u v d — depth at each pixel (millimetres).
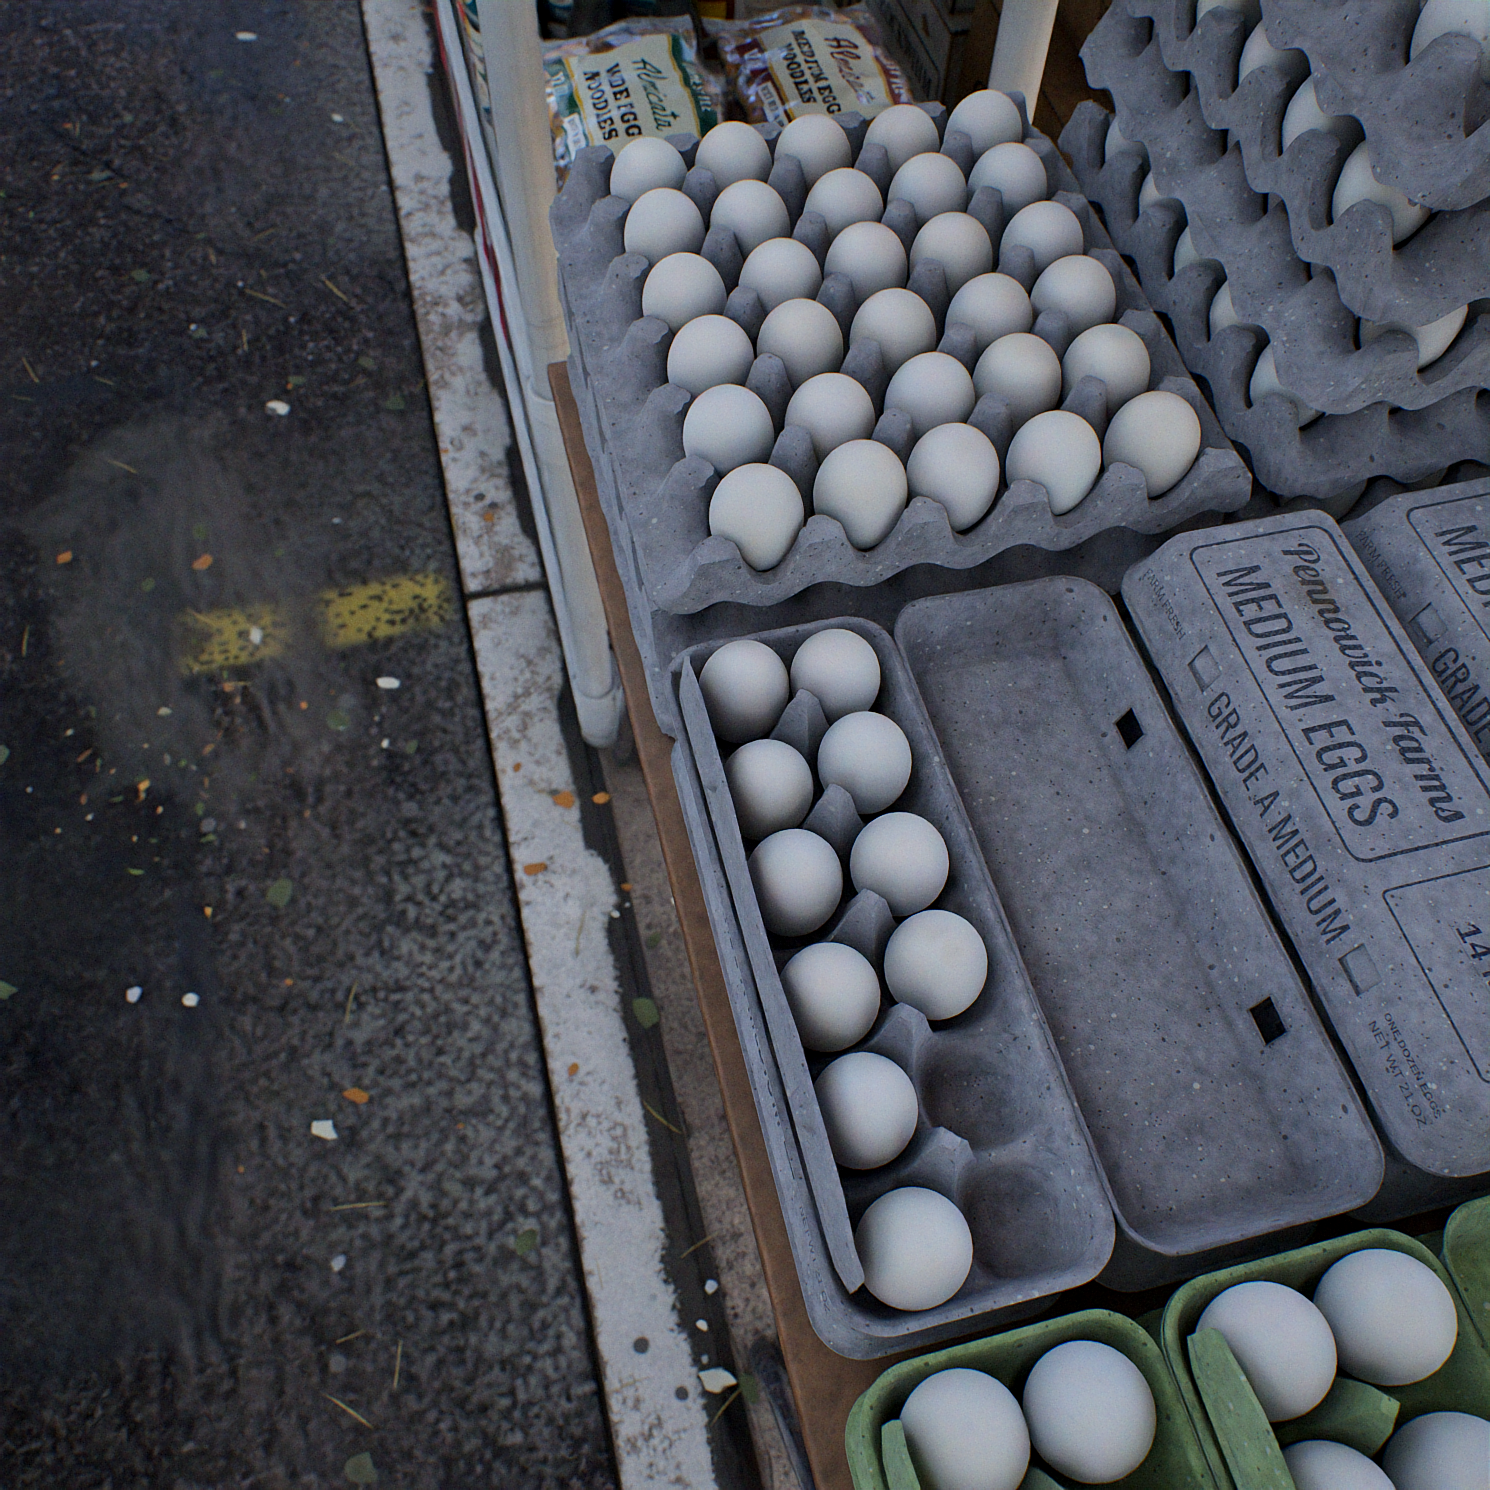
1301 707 564
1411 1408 470
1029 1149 514
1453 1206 594
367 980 1415
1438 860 527
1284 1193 526
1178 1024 561
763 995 522
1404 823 535
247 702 1594
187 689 1601
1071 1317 467
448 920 1453
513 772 1552
